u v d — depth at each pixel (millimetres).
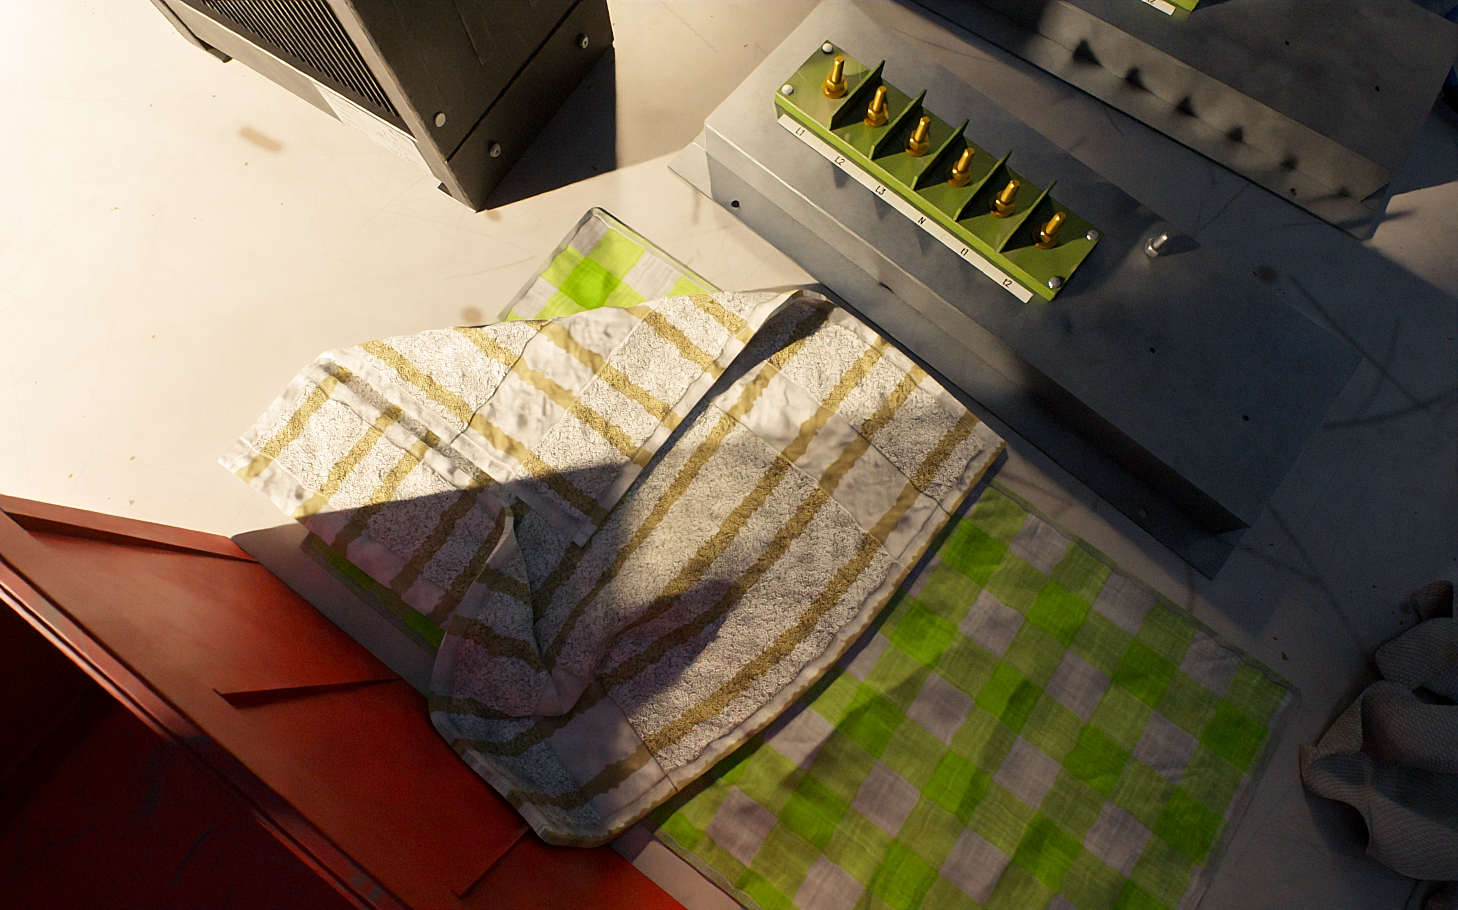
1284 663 386
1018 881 358
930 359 420
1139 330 396
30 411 404
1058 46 473
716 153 442
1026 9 465
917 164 409
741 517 385
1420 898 361
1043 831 363
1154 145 459
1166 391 388
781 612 382
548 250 433
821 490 397
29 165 439
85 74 455
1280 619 391
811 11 477
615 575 374
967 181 404
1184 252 408
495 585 360
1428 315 435
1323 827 367
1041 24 468
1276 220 448
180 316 419
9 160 440
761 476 398
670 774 362
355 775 255
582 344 399
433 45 340
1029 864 360
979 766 370
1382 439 416
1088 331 396
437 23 335
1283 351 395
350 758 263
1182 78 446
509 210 439
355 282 426
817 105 416
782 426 405
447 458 397
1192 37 443
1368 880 362
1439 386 425
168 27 464
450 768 313
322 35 357
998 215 400
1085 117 463
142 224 432
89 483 395
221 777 206
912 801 365
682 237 437
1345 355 396
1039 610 389
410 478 390
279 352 415
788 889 355
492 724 363
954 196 404
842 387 411
